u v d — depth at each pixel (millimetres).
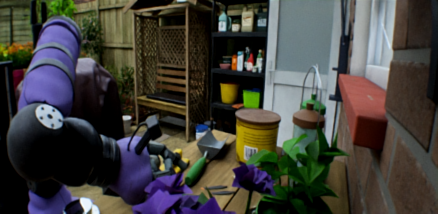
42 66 265
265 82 2484
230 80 3752
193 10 3143
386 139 286
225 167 659
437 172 129
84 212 377
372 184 331
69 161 244
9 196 580
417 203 156
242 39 3523
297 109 2346
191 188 551
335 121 2216
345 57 1174
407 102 212
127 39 5044
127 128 3601
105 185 281
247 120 622
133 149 314
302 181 250
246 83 3603
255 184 141
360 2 995
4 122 573
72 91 303
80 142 241
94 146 255
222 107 3140
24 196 653
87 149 246
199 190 545
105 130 2780
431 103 151
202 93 3646
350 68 1068
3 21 4483
